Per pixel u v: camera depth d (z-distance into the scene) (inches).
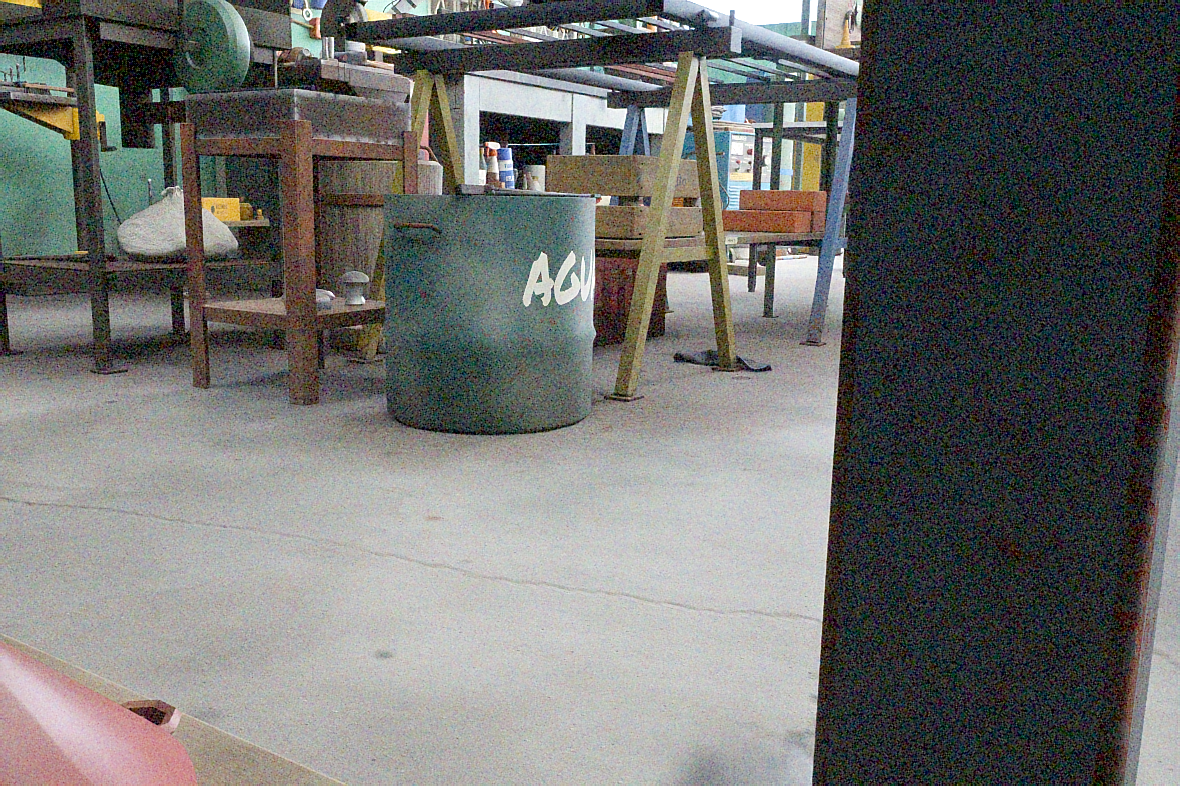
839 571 7.05
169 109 93.49
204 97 79.58
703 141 89.10
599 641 37.54
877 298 6.64
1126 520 6.04
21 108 153.47
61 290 156.67
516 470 60.85
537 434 70.23
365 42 96.20
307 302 77.18
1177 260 5.75
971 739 6.72
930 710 6.84
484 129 251.83
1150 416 5.92
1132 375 5.91
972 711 6.69
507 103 177.55
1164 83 5.62
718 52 84.12
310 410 76.52
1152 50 5.63
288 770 12.73
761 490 57.66
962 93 6.18
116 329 118.73
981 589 6.55
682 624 39.20
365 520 50.94
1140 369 5.88
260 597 40.99
